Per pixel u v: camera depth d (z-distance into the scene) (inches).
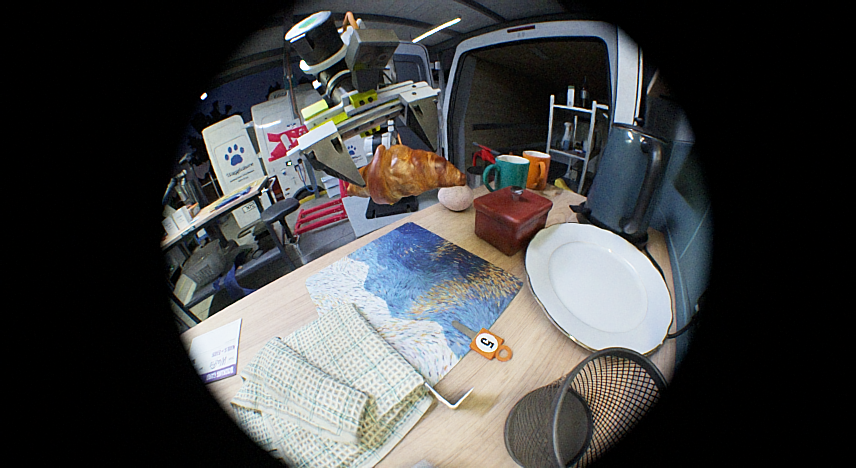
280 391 3.74
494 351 6.35
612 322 6.14
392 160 7.01
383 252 11.91
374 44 4.33
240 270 42.65
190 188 37.94
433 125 7.75
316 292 9.25
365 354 5.87
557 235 11.06
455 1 54.54
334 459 2.79
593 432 2.73
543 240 10.67
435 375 5.86
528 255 9.58
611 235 10.14
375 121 7.55
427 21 77.71
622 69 9.05
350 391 4.36
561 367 5.39
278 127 89.70
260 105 74.64
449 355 6.51
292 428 3.22
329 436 3.14
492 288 9.10
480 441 3.74
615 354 2.63
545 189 19.16
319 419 3.44
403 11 62.40
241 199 35.59
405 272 10.40
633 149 7.45
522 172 14.75
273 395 3.53
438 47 115.53
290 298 8.86
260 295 8.83
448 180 7.30
